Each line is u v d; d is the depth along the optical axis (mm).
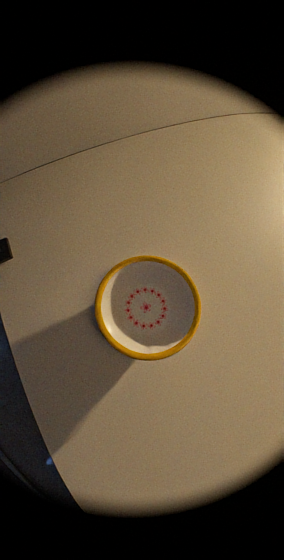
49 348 426
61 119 452
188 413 396
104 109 473
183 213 513
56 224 502
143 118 542
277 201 531
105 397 403
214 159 565
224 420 391
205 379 413
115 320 421
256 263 481
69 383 409
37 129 449
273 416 391
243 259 483
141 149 570
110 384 409
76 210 513
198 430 387
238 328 441
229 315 448
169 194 528
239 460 368
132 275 444
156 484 358
